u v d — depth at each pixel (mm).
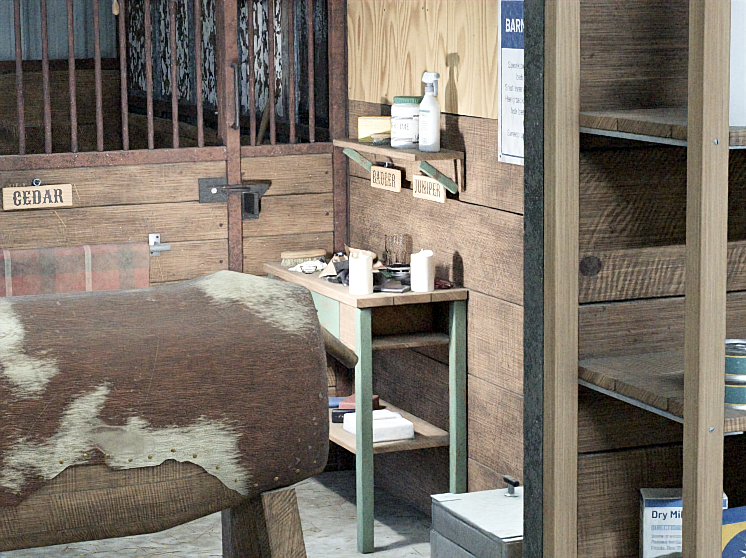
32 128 9950
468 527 3146
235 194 6963
